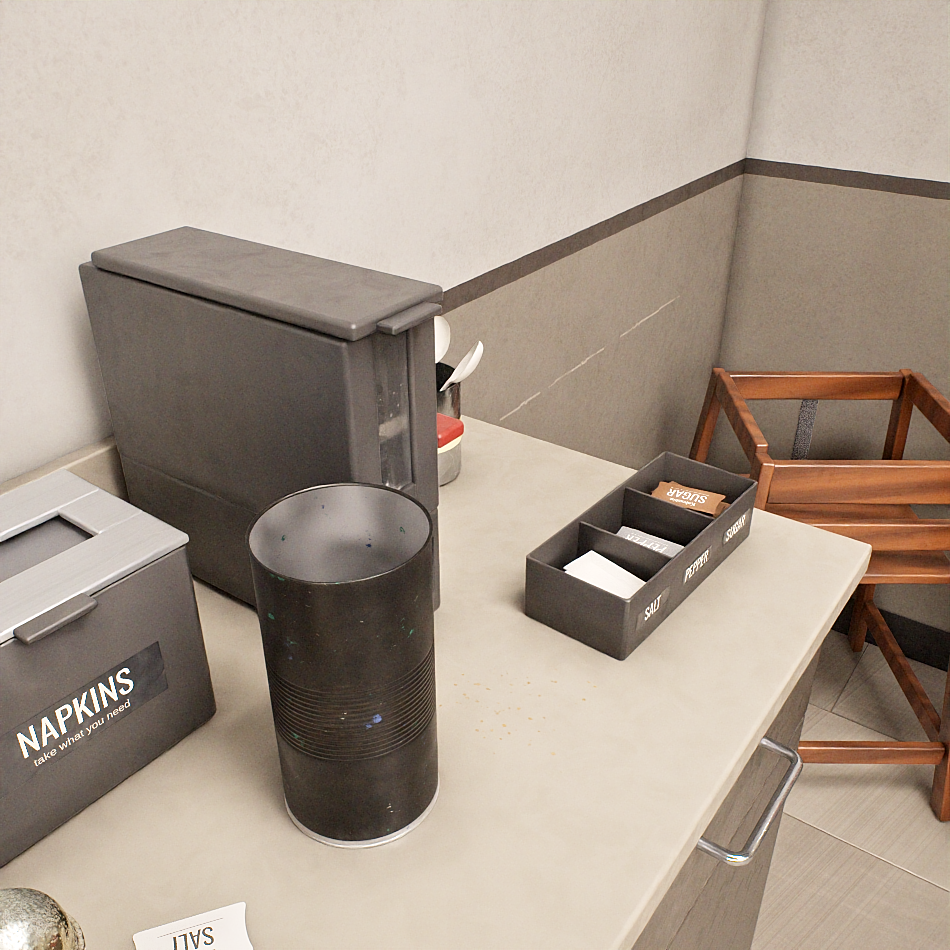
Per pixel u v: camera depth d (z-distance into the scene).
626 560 0.778
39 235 0.730
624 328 1.638
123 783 0.622
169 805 0.606
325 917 0.537
